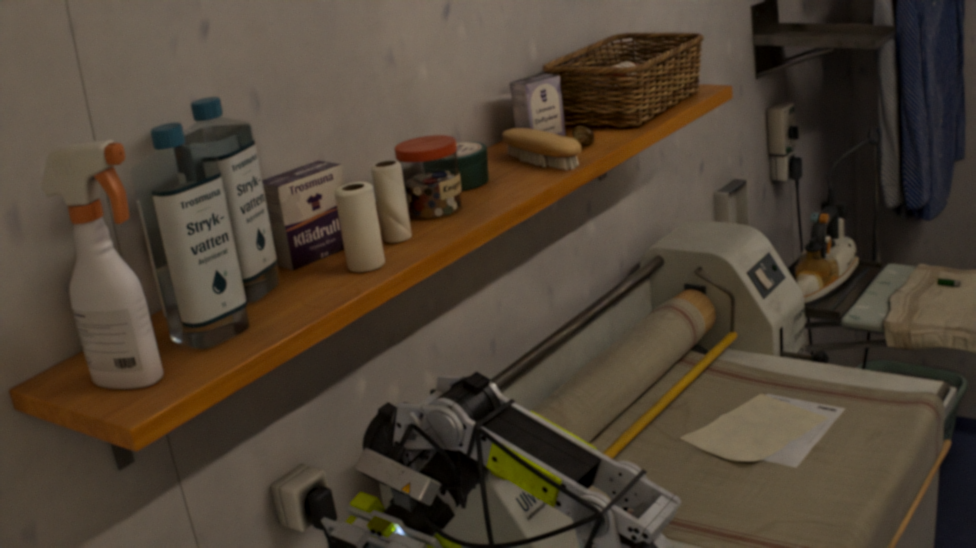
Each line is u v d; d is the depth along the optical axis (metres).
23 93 1.168
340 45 1.559
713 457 1.860
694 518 1.708
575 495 1.132
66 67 1.208
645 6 2.231
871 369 3.536
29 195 1.193
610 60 2.076
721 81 2.552
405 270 1.386
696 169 2.497
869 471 1.751
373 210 1.375
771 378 2.083
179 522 1.427
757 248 2.228
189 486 1.435
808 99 3.011
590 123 1.890
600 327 2.130
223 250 1.219
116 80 1.267
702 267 2.188
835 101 3.190
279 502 1.554
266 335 1.250
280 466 1.567
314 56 1.521
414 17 1.677
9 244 1.180
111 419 1.101
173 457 1.408
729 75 2.584
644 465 1.866
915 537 2.167
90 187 1.093
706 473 1.818
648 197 2.332
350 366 1.661
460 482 1.243
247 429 1.508
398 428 1.259
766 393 2.037
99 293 1.120
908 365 3.480
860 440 1.845
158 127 1.184
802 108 2.981
